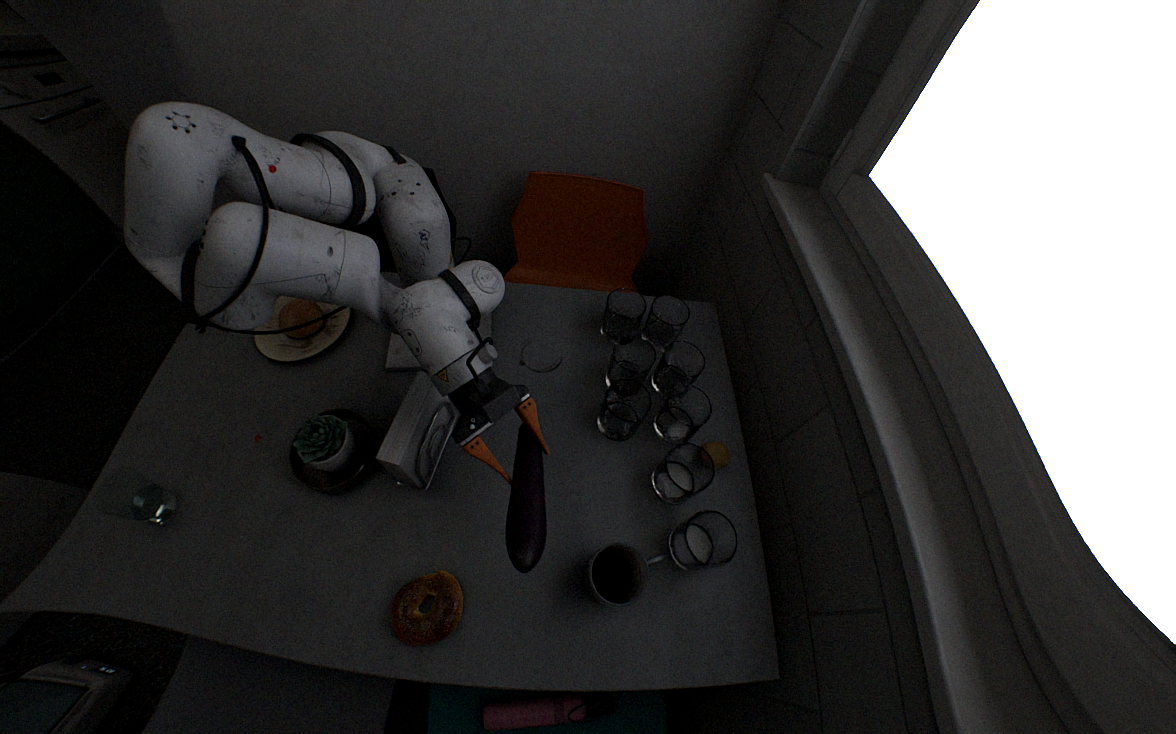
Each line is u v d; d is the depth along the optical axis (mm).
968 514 404
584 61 907
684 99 974
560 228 1196
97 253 1641
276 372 690
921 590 357
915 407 490
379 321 467
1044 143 341
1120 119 284
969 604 341
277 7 756
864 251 656
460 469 635
